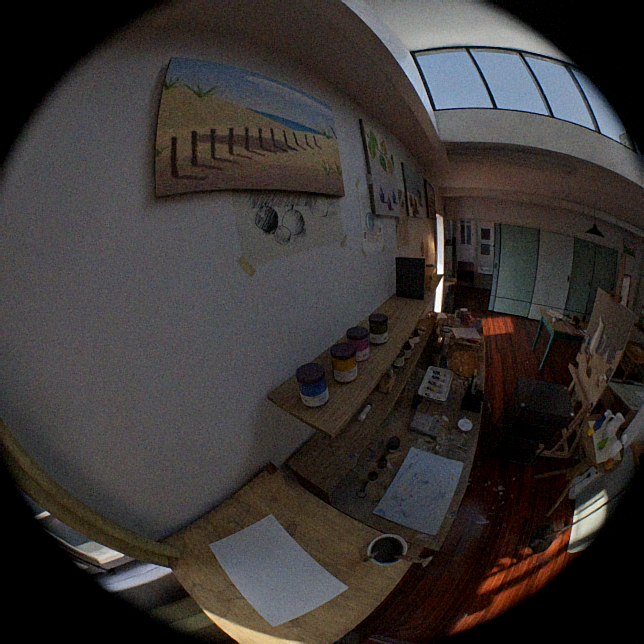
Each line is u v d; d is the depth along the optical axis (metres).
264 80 0.290
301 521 0.359
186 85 0.167
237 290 0.435
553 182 0.940
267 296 0.505
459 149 1.078
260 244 0.460
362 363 0.636
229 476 0.449
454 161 1.241
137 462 0.239
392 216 1.081
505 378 1.992
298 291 0.589
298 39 0.215
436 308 3.748
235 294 0.432
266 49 0.241
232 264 0.413
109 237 0.199
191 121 0.224
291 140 0.428
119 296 0.235
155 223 0.264
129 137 0.155
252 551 0.251
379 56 0.293
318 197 0.583
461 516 0.762
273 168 0.413
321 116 0.484
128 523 0.144
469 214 3.343
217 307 0.402
